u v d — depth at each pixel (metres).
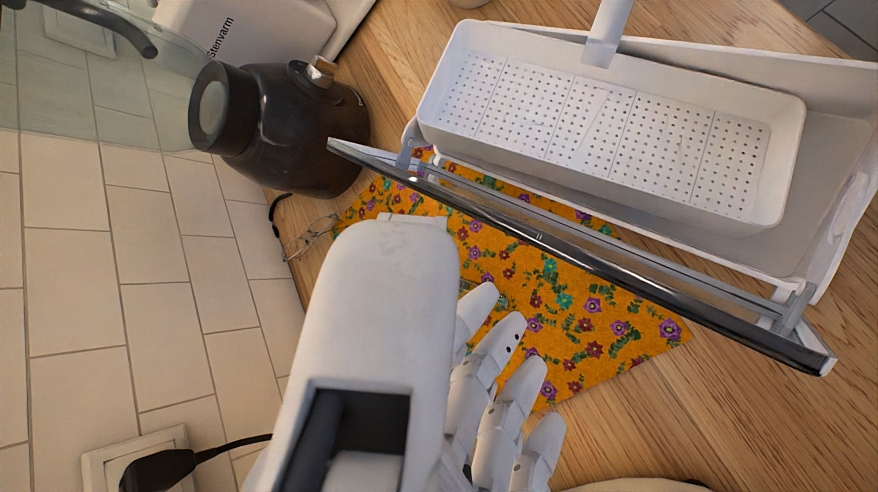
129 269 0.469
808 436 0.267
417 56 0.500
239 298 0.546
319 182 0.511
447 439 0.116
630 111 0.296
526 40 0.298
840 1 0.931
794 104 0.256
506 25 0.322
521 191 0.399
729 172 0.275
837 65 0.206
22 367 0.357
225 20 0.490
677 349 0.315
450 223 0.447
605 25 0.270
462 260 0.437
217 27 0.493
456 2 0.444
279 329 0.560
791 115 0.260
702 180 0.276
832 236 0.207
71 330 0.397
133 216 0.511
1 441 0.323
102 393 0.385
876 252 0.253
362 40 0.566
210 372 0.464
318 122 0.466
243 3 0.483
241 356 0.500
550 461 0.150
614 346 0.339
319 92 0.466
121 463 0.357
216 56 0.522
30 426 0.339
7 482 0.313
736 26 0.304
